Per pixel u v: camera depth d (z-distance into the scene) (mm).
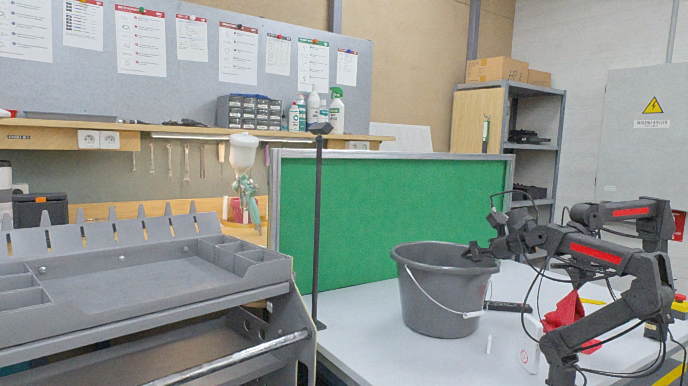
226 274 1186
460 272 1233
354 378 1128
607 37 3128
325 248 1695
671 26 2802
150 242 1273
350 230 1752
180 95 2137
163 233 1312
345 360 1179
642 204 1297
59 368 1128
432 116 3292
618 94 2948
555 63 3443
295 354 1184
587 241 999
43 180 1858
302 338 1109
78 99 1895
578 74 3303
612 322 960
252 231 2072
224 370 1172
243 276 1154
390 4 2931
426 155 1896
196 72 2167
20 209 1577
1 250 1048
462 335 1322
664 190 2755
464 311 1294
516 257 2819
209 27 2177
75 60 1871
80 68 1885
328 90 2625
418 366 1162
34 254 1086
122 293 1016
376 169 1787
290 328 1194
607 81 3001
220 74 2237
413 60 3112
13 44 1744
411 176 1901
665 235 1306
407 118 3148
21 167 1809
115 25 1941
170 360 1212
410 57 3092
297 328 1170
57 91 1848
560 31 3401
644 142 2835
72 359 1150
